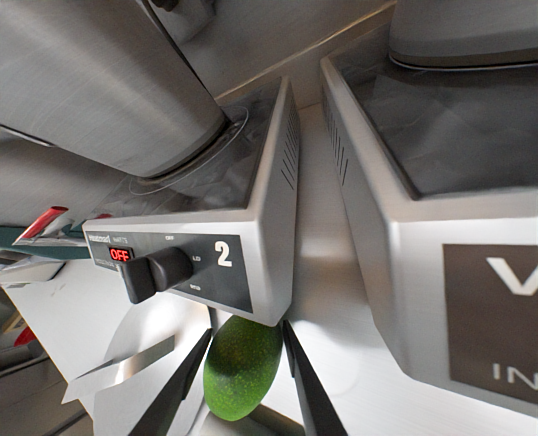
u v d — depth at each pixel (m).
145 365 0.108
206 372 0.074
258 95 0.176
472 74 0.061
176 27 0.195
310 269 0.130
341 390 0.086
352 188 0.090
